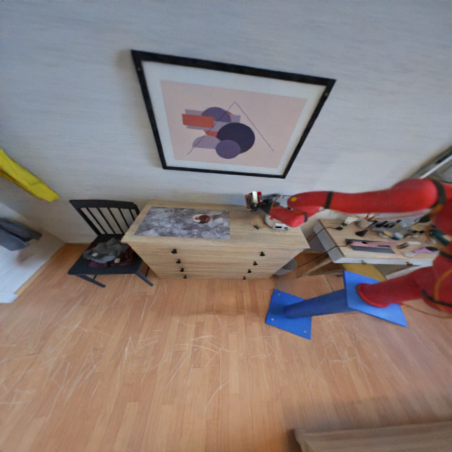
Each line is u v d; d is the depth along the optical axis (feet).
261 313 4.372
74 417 2.767
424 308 4.965
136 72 1.789
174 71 1.800
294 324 4.211
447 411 3.284
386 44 1.673
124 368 3.288
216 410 2.986
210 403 3.044
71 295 4.236
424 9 1.491
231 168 2.902
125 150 2.628
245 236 2.973
